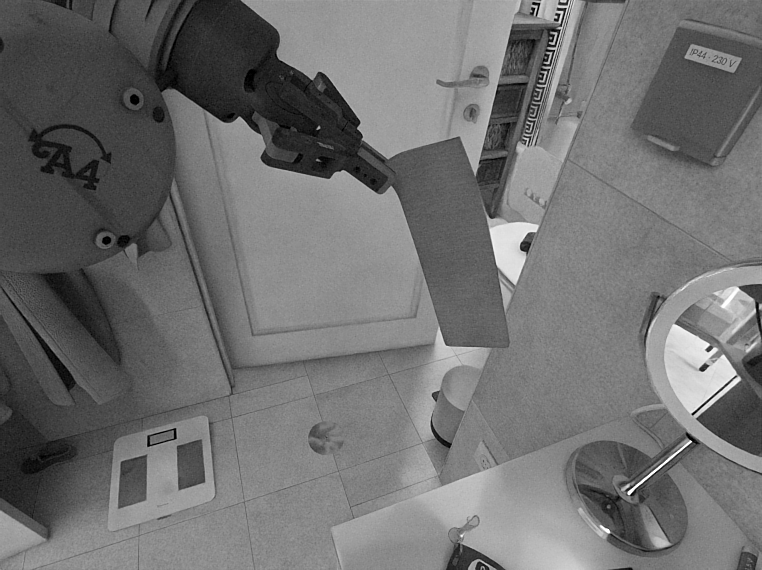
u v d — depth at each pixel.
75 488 1.210
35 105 0.130
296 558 1.099
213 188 1.043
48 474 1.237
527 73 1.884
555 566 0.398
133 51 0.245
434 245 0.362
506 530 0.421
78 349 0.903
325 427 1.389
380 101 0.973
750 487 0.413
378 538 0.412
